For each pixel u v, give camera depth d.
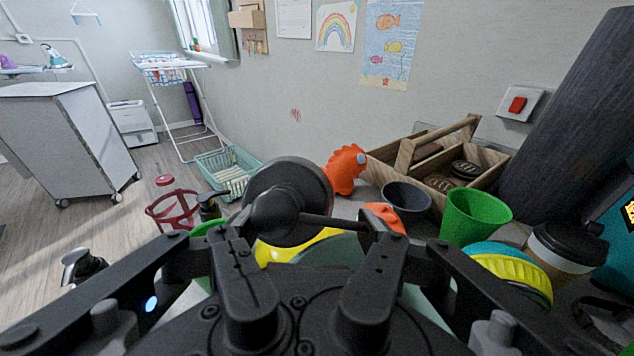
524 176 0.419
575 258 0.261
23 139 1.444
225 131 2.663
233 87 1.985
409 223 0.390
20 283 1.238
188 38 2.637
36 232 1.542
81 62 2.348
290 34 1.131
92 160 1.591
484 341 0.059
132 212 1.721
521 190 0.427
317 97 1.148
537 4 0.485
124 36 2.465
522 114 0.537
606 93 0.313
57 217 1.664
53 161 1.552
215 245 0.078
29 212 1.704
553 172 0.381
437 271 0.093
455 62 0.634
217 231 0.098
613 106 0.312
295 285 0.068
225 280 0.060
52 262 1.349
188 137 2.930
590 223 0.351
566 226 0.293
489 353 0.056
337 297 0.064
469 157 0.609
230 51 1.627
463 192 0.366
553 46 0.488
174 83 2.677
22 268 1.314
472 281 0.072
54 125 1.430
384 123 0.887
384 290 0.055
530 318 0.058
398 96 0.802
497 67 0.569
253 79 1.632
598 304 0.300
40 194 1.887
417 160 0.569
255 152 2.126
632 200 0.317
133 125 2.512
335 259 0.198
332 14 0.898
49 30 2.135
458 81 0.644
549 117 0.377
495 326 0.059
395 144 0.604
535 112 0.540
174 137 2.922
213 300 0.061
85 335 0.055
